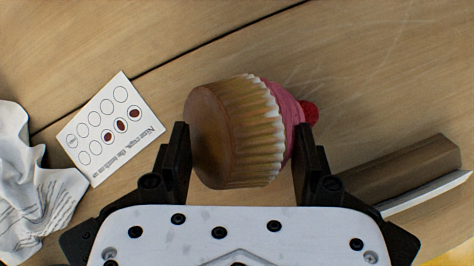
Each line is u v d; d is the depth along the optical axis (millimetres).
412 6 187
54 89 244
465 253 1149
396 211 165
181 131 169
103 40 227
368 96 208
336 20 199
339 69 207
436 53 192
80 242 124
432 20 187
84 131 247
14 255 275
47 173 241
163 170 147
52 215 249
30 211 252
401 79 202
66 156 258
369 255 97
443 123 203
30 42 237
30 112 253
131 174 251
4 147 263
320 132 220
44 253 296
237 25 211
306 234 103
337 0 196
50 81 242
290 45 208
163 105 232
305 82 213
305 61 209
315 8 200
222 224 106
